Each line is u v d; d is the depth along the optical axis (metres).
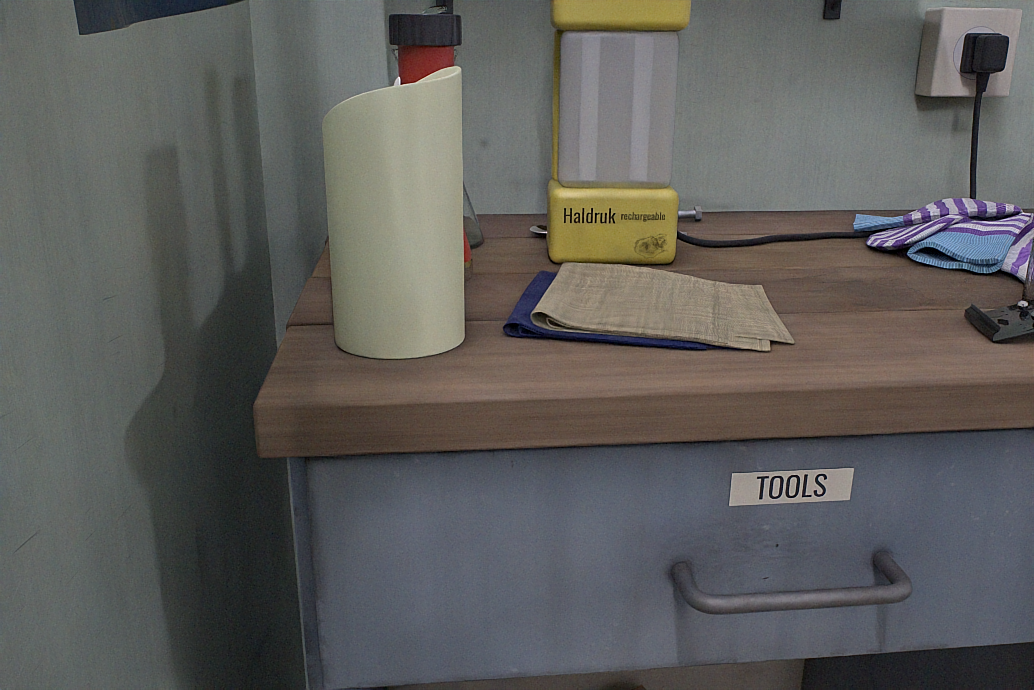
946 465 0.504
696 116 0.904
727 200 0.935
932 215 0.784
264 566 0.830
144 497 0.489
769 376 0.477
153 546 0.502
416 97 0.456
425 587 0.493
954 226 0.737
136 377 0.481
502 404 0.449
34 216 0.359
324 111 0.865
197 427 0.605
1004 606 0.541
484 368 0.485
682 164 0.918
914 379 0.474
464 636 0.506
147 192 0.508
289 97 0.857
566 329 0.533
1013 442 0.504
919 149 0.940
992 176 0.958
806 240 0.801
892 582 0.498
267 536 0.850
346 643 0.499
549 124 0.891
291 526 0.996
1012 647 0.711
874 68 0.907
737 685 1.120
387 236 0.475
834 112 0.918
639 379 0.471
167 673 0.520
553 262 0.715
